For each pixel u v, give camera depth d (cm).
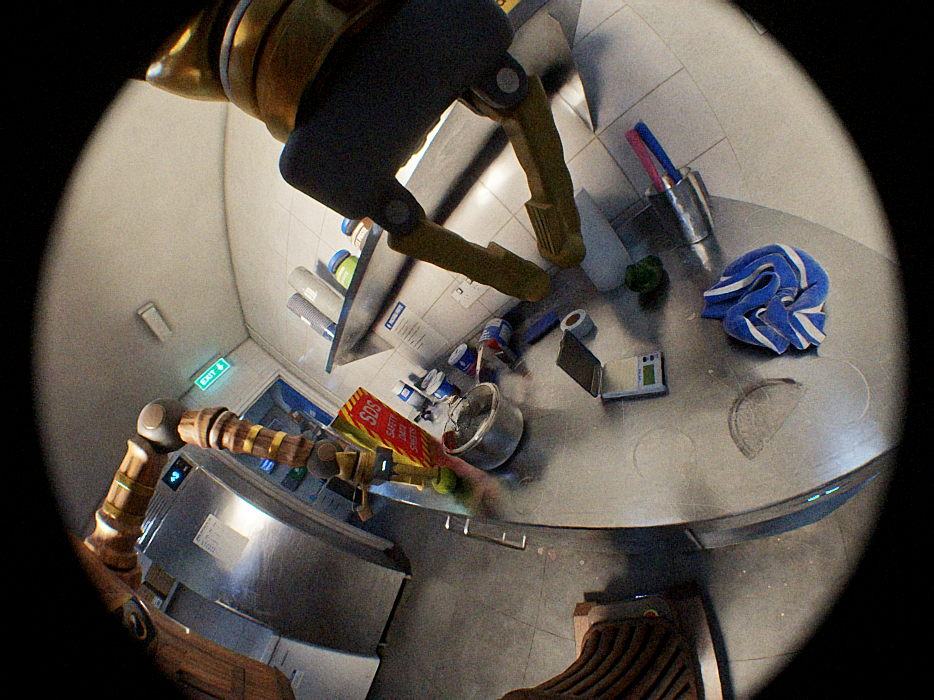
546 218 9.2
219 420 23.2
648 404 23.7
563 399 37.0
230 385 148.3
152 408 15.8
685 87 19.9
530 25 12.3
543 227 10.1
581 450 27.6
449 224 62.1
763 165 21.0
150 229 40.6
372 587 107.5
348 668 65.6
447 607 95.8
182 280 73.9
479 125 31.2
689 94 20.5
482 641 68.1
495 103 5.3
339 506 323.3
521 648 56.5
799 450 7.6
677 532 22.8
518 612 71.5
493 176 49.6
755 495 9.3
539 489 28.5
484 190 52.8
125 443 58.6
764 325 14.2
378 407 67.3
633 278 33.7
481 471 41.0
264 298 120.1
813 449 6.4
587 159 40.3
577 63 25.5
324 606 83.6
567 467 27.5
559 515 23.5
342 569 103.5
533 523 25.3
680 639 21.5
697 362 20.8
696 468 15.0
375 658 79.6
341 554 108.5
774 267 12.5
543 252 12.0
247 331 167.2
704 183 32.4
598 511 20.3
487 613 79.7
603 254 40.3
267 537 86.4
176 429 18.4
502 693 41.8
